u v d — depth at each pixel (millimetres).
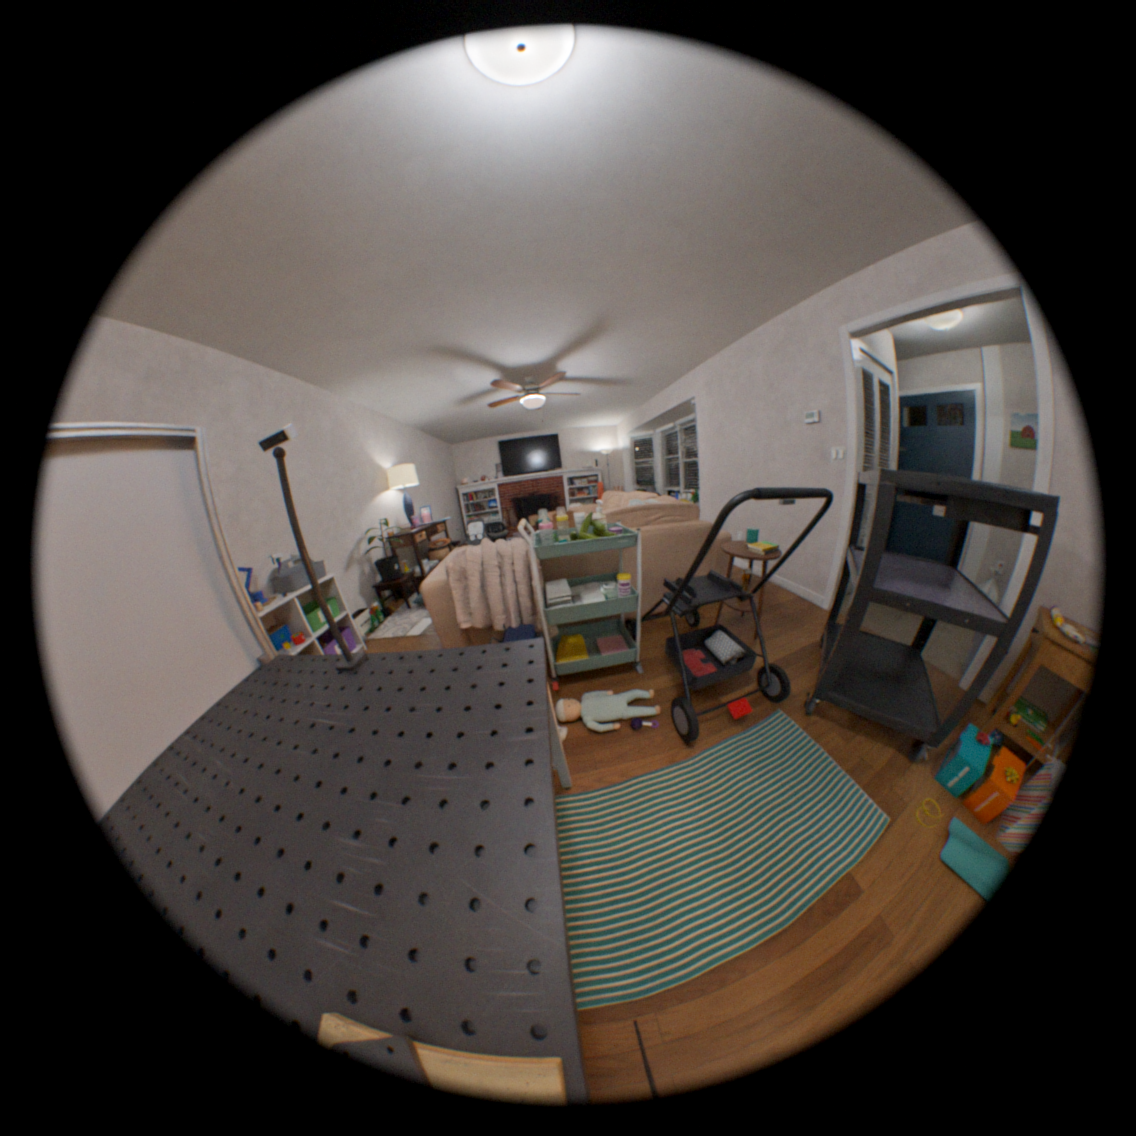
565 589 1166
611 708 963
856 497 779
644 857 446
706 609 1739
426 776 227
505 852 152
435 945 64
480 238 640
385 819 165
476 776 233
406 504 2780
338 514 1807
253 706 269
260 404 869
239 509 832
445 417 3320
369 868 111
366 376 1571
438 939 69
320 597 383
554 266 911
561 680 1269
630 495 3262
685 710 791
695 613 1491
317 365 1124
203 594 266
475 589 1273
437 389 2314
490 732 298
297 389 1165
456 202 415
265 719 251
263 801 126
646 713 938
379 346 1254
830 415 1073
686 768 695
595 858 464
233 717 227
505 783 226
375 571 2333
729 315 1270
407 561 3062
